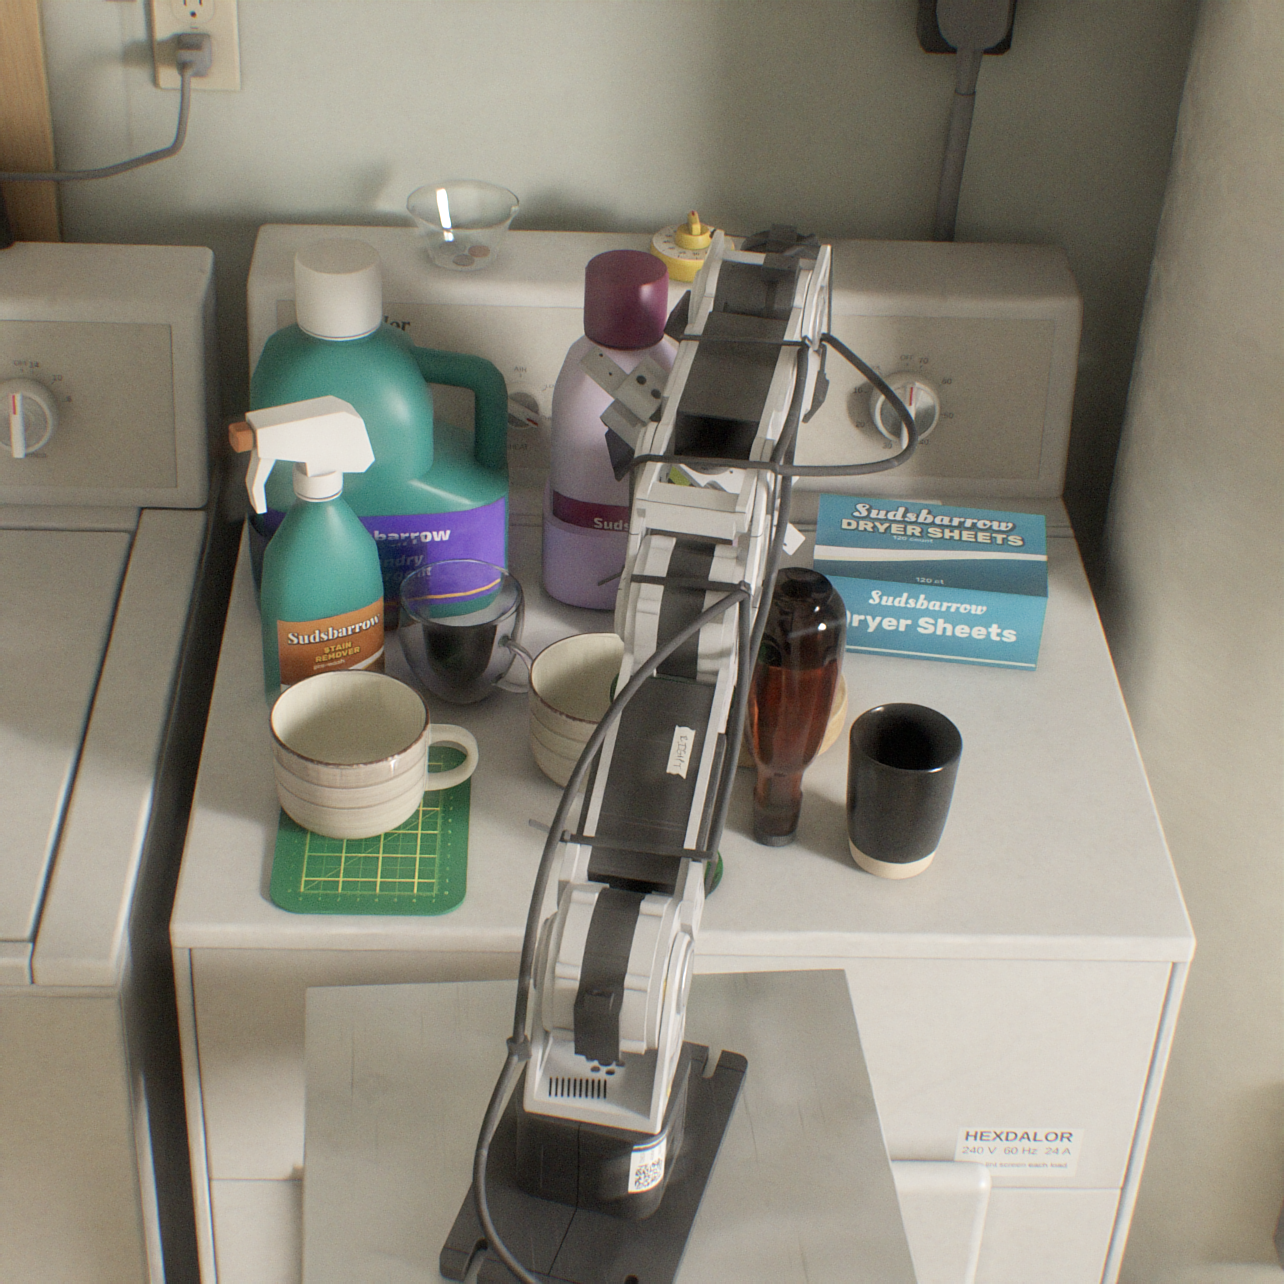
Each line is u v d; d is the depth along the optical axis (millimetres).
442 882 1717
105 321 2018
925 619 1931
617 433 1810
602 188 2191
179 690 1930
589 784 1443
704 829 1426
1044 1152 1826
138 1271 1818
